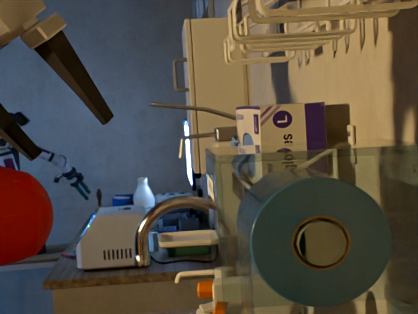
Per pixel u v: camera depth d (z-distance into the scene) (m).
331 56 0.838
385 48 0.638
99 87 4.067
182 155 1.490
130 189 4.110
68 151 4.077
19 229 0.751
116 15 4.050
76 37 4.044
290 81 1.115
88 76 0.545
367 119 0.707
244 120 0.902
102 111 0.547
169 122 4.102
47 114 4.058
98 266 2.586
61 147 4.073
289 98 1.133
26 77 4.040
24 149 0.585
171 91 4.092
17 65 4.033
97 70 4.061
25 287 4.106
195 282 2.527
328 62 0.855
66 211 4.095
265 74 1.378
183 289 2.526
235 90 1.673
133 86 4.078
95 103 0.543
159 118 4.097
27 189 0.765
